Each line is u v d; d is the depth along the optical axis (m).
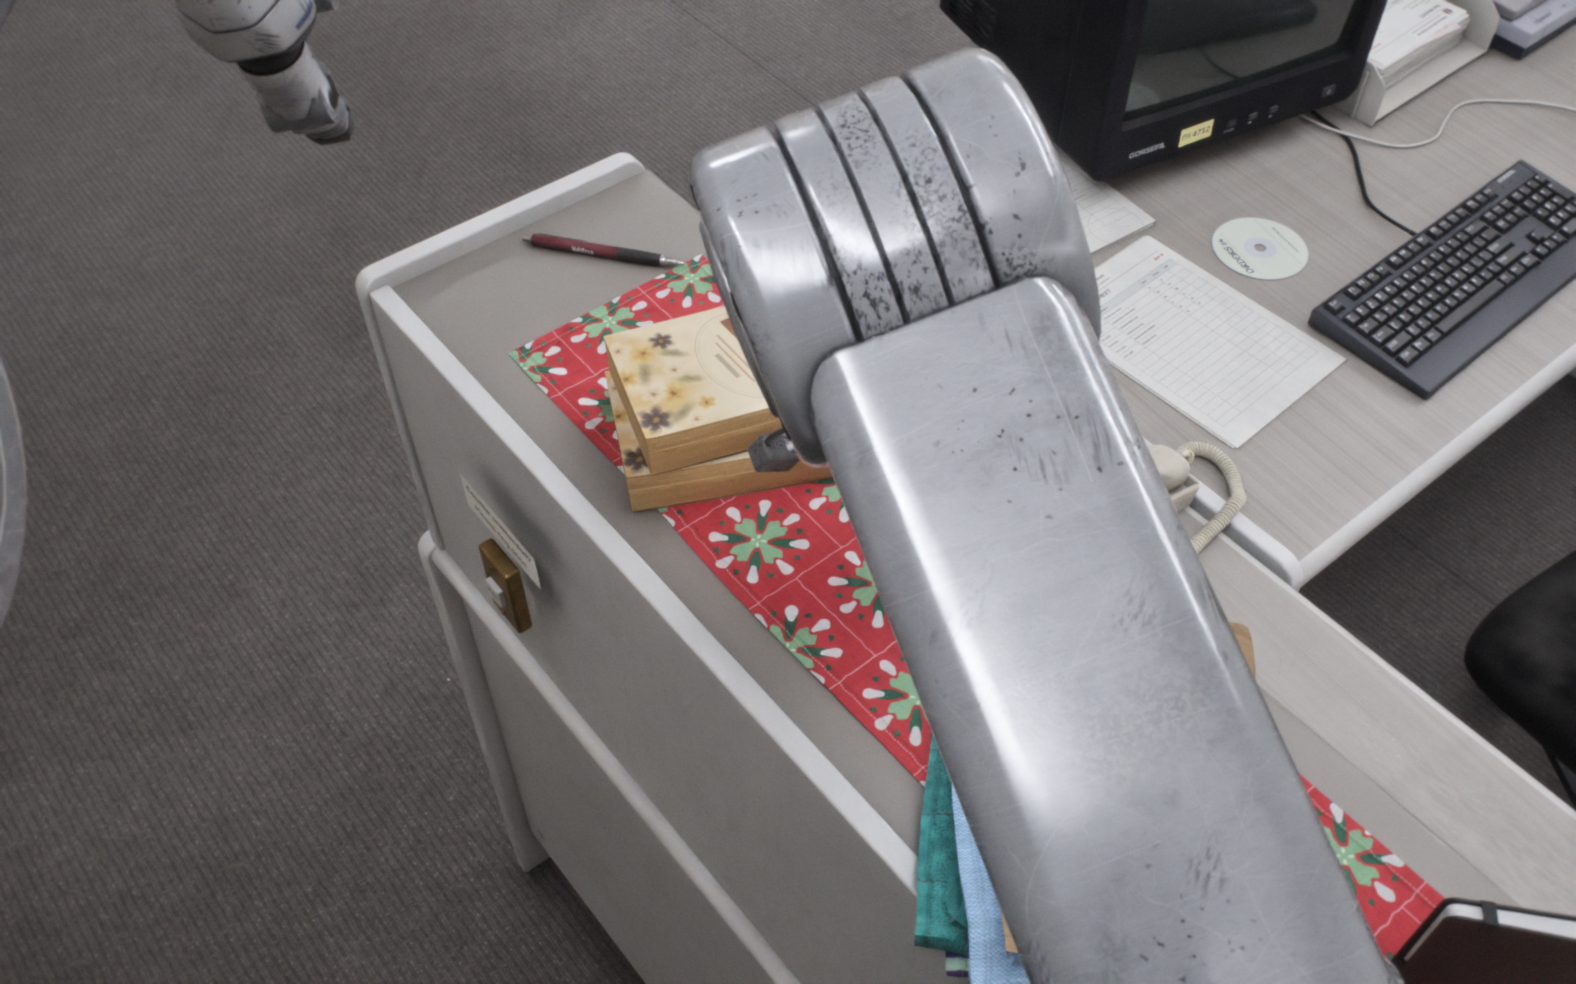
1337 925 0.313
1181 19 1.679
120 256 2.823
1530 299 1.732
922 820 0.872
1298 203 1.871
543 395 1.112
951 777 0.339
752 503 1.043
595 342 1.150
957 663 0.336
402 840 2.027
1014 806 0.326
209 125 3.105
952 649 0.337
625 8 3.438
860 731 0.922
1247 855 0.318
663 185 1.284
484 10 3.421
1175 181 1.896
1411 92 2.021
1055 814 0.325
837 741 0.917
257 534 2.378
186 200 2.939
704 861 1.211
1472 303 1.713
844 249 0.359
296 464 2.480
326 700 2.174
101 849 2.010
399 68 3.258
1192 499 1.478
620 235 1.237
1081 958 0.316
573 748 1.439
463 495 1.257
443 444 1.224
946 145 0.364
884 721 0.926
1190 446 1.567
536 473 1.052
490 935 1.939
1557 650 1.689
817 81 3.256
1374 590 2.346
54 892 1.967
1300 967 0.311
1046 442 0.348
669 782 1.175
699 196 0.374
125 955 1.912
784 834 0.992
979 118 0.363
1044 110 1.848
